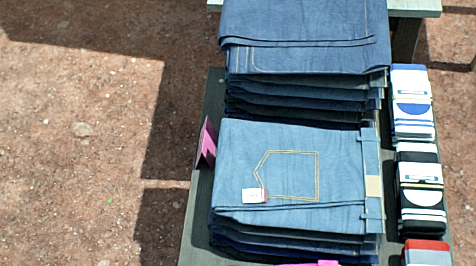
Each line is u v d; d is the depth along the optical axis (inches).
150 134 92.55
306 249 51.65
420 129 58.99
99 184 87.48
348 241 50.50
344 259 52.28
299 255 52.59
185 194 86.14
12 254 81.36
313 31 55.54
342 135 55.07
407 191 54.78
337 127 58.76
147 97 97.04
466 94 95.96
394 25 67.10
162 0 110.48
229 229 52.61
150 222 83.63
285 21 56.41
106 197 86.21
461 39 103.14
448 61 100.27
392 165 59.95
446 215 56.56
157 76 99.55
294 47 54.94
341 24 56.02
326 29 55.66
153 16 108.01
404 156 57.04
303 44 54.95
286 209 50.80
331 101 56.91
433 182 55.26
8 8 110.17
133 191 86.71
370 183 51.46
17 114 95.46
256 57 54.34
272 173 52.54
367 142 53.98
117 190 86.87
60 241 82.23
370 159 52.86
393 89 61.97
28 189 87.20
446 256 51.00
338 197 50.98
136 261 80.39
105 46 103.96
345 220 50.08
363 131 54.83
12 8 110.14
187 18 107.58
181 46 103.54
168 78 99.24
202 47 103.24
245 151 53.86
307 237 50.77
